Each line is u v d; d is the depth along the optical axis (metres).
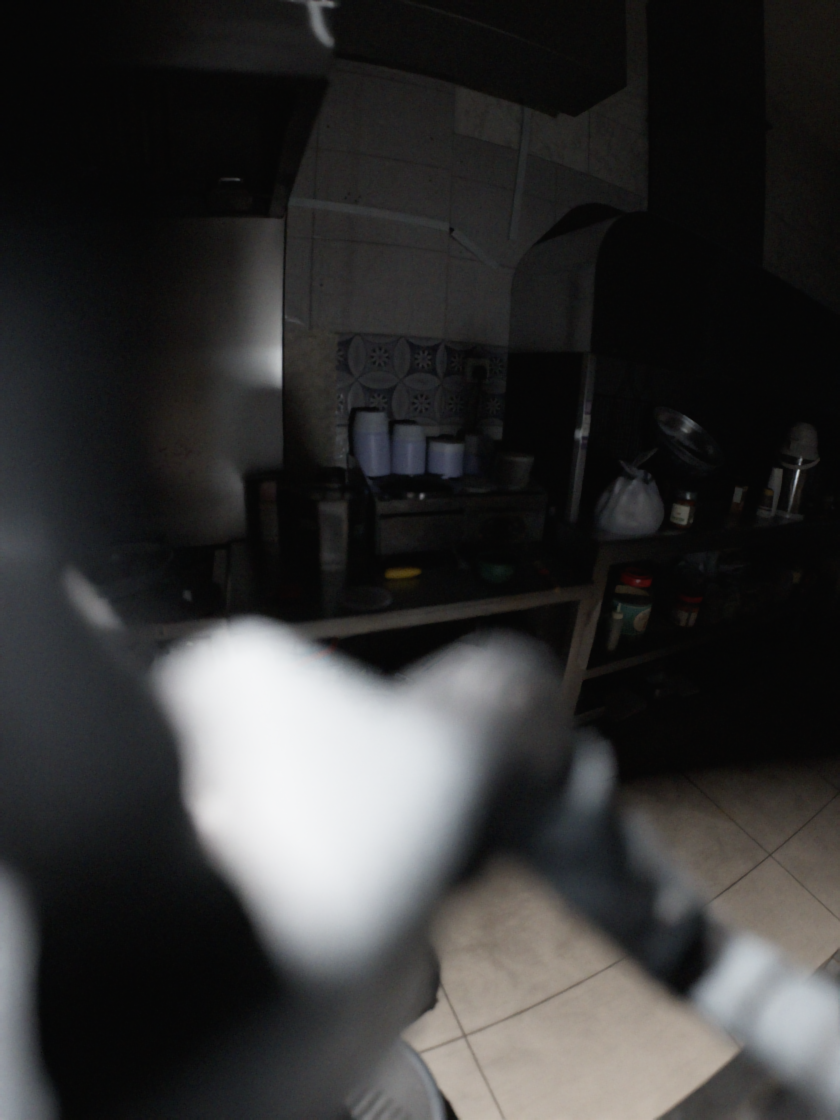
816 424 2.266
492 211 1.378
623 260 1.133
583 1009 0.849
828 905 0.979
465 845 0.177
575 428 1.323
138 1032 0.063
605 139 1.367
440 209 1.290
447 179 1.254
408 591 1.189
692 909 0.237
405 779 0.143
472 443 1.528
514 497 1.370
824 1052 0.125
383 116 1.106
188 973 0.078
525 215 1.417
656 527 1.354
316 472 1.439
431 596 1.167
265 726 0.162
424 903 0.118
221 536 1.500
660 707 1.870
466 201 1.337
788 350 1.515
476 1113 0.635
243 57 0.465
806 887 1.058
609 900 0.225
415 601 1.138
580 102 1.030
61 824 0.057
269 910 0.097
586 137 1.346
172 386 1.272
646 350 1.274
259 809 0.127
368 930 0.097
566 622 1.474
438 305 1.420
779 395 1.581
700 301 1.273
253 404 1.382
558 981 0.928
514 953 1.013
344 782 0.140
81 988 0.067
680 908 0.228
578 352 1.254
